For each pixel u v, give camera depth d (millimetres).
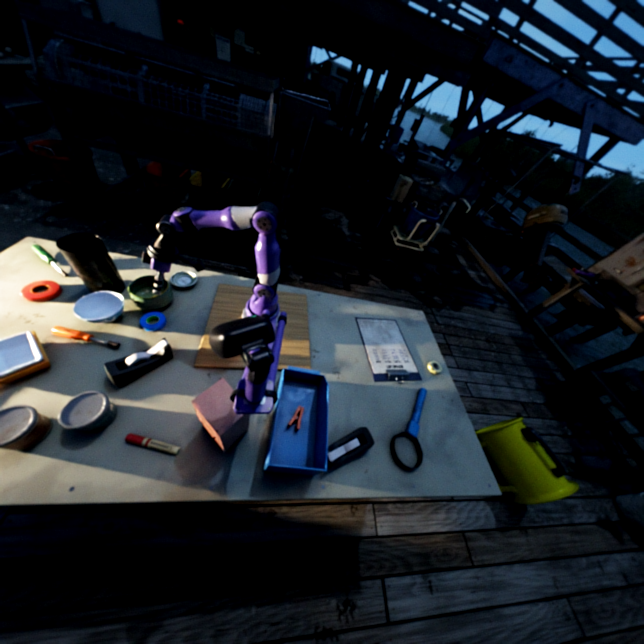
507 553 1328
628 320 2020
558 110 5416
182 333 767
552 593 1263
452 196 5283
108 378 623
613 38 3860
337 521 1212
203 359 717
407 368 931
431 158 3274
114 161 2957
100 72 1798
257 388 316
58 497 463
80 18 1536
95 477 495
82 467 500
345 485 612
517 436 1437
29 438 478
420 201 3191
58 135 2997
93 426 517
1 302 675
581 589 1312
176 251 600
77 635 811
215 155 2135
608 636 1210
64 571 888
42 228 1938
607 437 2153
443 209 5592
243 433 612
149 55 1581
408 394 856
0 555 873
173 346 730
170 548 999
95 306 722
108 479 499
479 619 1117
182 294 871
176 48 1641
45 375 589
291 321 915
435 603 1111
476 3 3230
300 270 2533
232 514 1120
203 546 1029
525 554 1349
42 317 679
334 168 5486
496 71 4188
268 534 1109
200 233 2476
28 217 1974
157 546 991
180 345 739
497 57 4002
